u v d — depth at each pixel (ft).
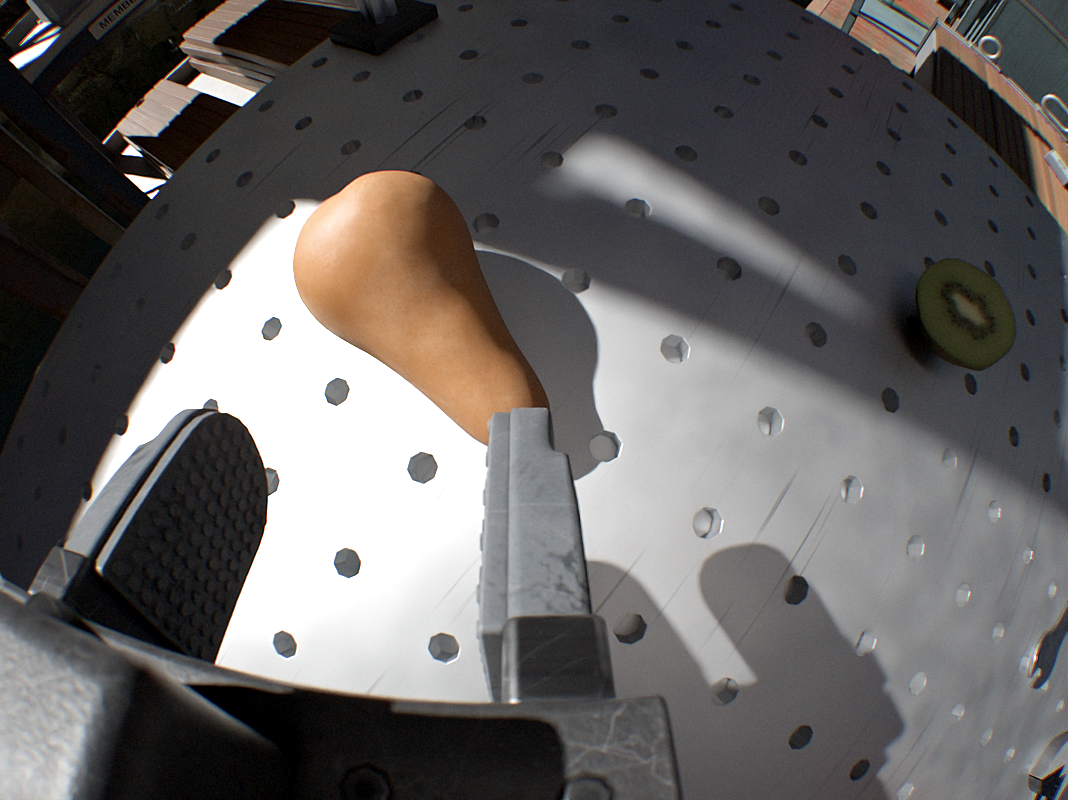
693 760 0.460
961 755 0.390
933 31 1.765
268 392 0.610
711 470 0.557
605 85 0.731
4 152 1.148
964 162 0.689
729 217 0.647
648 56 0.755
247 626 0.528
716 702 0.487
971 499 0.514
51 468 0.600
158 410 0.614
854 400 0.568
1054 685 0.378
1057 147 1.401
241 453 0.295
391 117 0.733
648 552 0.537
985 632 0.452
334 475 0.577
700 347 0.597
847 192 0.659
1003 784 0.336
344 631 0.525
